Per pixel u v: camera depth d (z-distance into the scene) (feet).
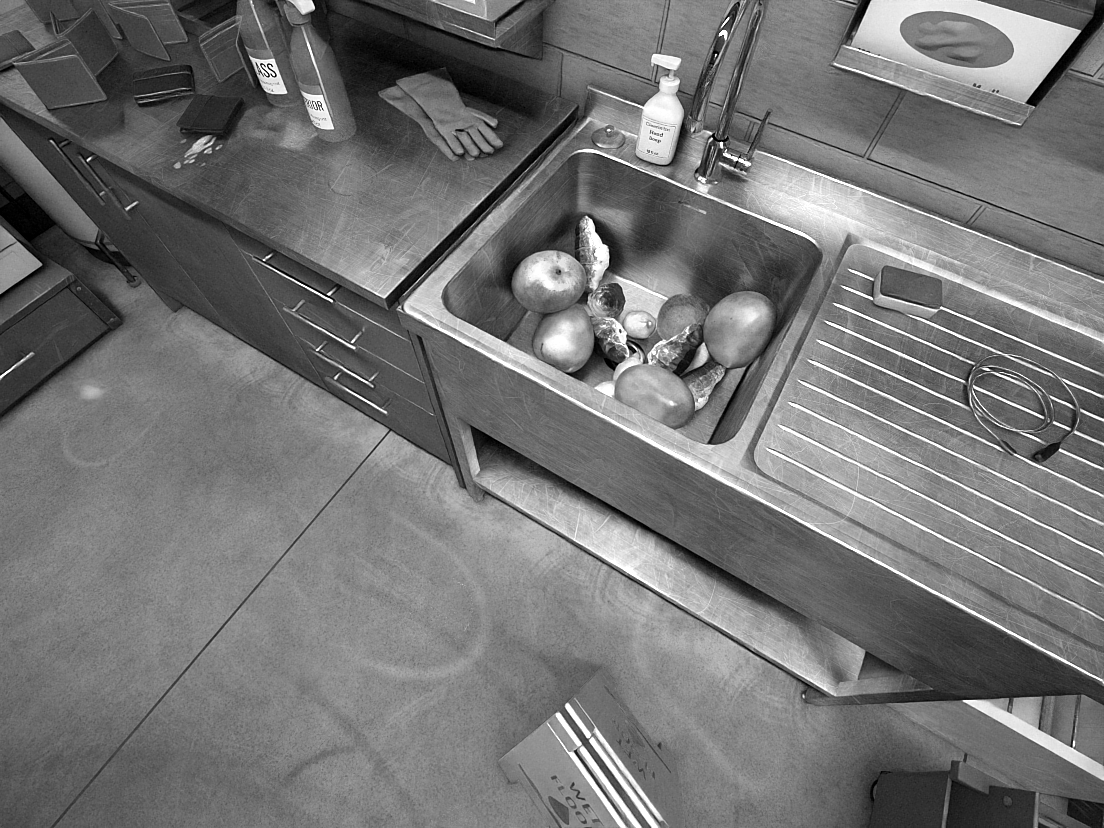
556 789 3.390
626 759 3.054
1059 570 2.284
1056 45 2.134
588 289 4.032
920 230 3.107
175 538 5.161
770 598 4.408
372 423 5.820
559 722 2.845
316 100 3.187
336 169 3.314
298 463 5.571
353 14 4.152
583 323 3.522
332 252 2.978
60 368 6.023
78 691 4.514
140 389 5.944
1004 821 3.084
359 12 4.107
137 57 3.849
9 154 5.401
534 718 4.518
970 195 2.887
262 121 3.525
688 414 3.132
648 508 3.119
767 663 4.773
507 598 4.981
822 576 2.628
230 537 5.181
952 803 3.501
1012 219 2.867
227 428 5.742
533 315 4.024
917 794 3.626
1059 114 2.453
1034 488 2.466
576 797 3.137
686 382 3.471
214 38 3.555
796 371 2.745
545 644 4.800
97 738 4.356
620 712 3.891
